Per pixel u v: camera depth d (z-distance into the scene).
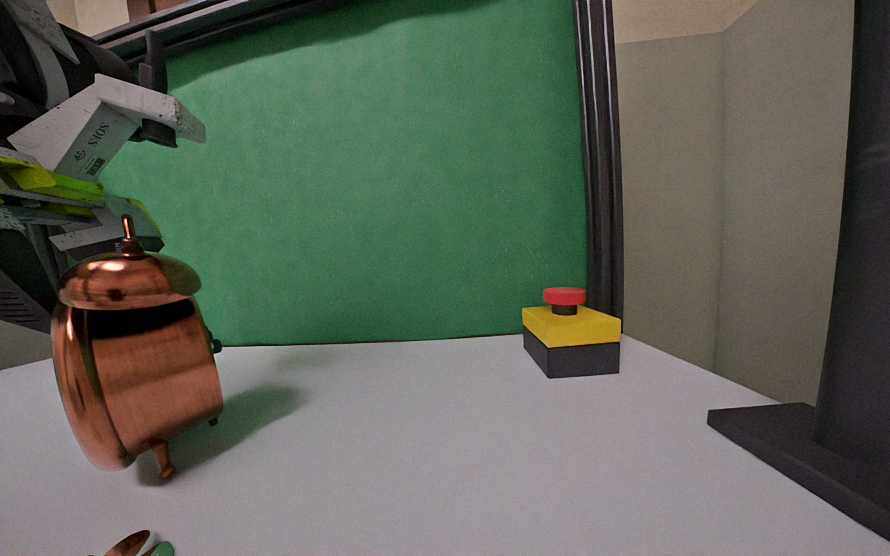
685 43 0.344
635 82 0.359
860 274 0.068
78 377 0.077
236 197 0.307
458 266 0.288
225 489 0.098
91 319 0.089
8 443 0.133
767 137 0.302
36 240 0.315
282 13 0.254
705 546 0.063
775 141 0.294
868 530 0.059
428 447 0.118
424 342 0.288
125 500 0.093
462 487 0.093
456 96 0.265
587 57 0.218
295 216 0.301
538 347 0.190
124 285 0.088
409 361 0.234
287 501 0.091
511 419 0.133
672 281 0.393
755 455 0.087
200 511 0.088
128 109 0.109
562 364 0.169
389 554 0.071
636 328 0.409
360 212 0.295
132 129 0.125
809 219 0.270
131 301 0.089
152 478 0.104
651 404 0.129
